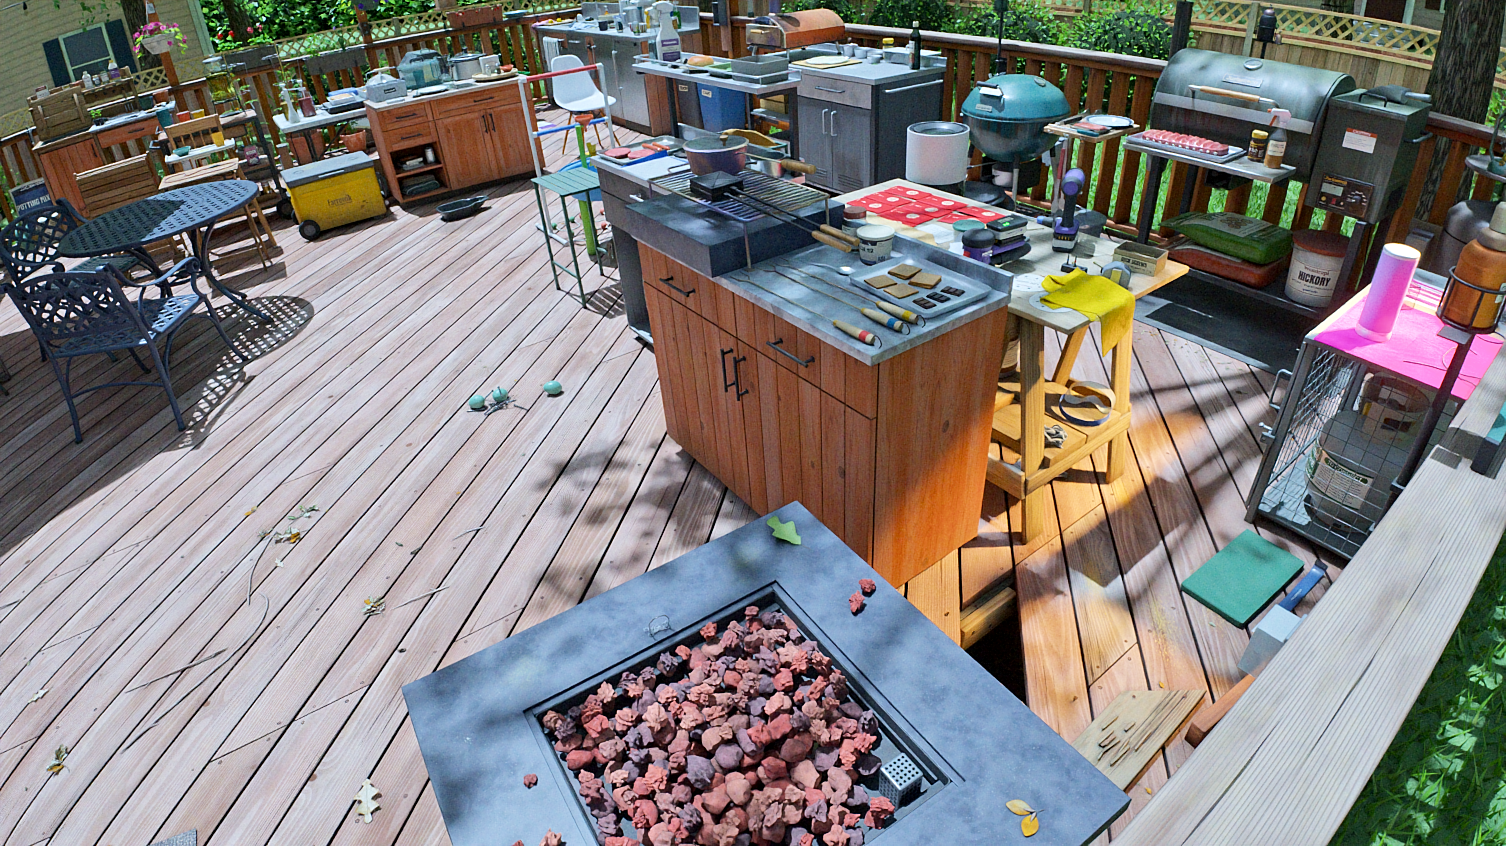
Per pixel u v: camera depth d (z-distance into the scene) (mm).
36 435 3265
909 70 4507
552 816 1025
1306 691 729
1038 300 2020
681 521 2536
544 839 965
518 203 5639
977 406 1983
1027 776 1036
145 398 3493
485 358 3591
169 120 5075
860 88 4457
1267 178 2810
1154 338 3393
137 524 2664
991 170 4277
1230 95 2987
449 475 2825
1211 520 2383
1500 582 2748
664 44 2964
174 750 1845
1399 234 3193
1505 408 1017
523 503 2663
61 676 2047
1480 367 1814
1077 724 1819
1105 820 971
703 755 1124
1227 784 657
